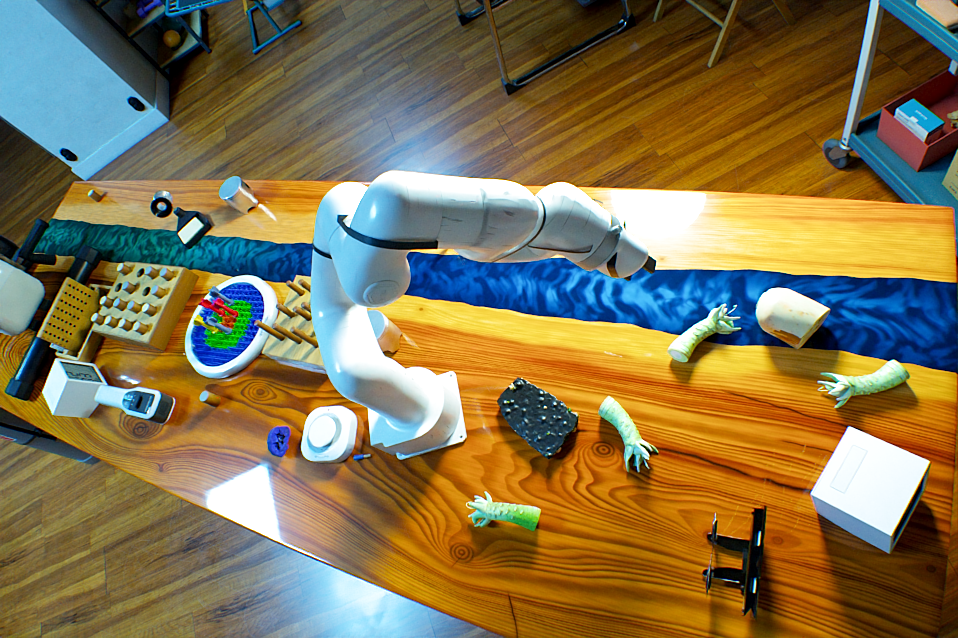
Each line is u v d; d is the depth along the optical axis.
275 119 2.925
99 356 1.411
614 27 2.283
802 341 0.801
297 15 3.347
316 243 0.726
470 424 0.956
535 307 1.007
